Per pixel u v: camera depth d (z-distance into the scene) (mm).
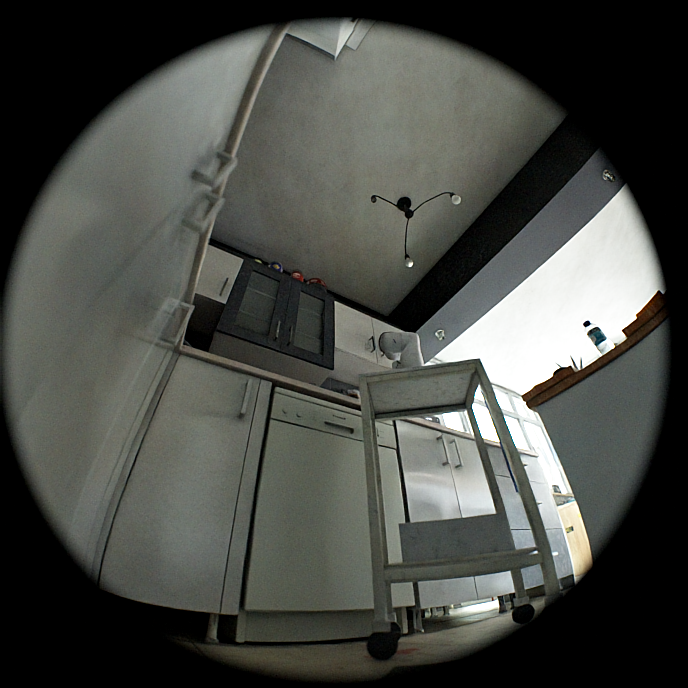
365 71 1652
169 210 412
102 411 431
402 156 2055
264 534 833
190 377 1028
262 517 861
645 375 830
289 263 2738
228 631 730
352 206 2345
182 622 938
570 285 2886
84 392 334
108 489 628
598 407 954
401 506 1128
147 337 579
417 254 2669
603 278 2797
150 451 818
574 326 3334
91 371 338
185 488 807
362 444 1223
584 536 2335
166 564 668
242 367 1141
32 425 219
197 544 735
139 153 247
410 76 1664
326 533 924
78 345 279
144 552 660
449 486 1324
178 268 630
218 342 1632
